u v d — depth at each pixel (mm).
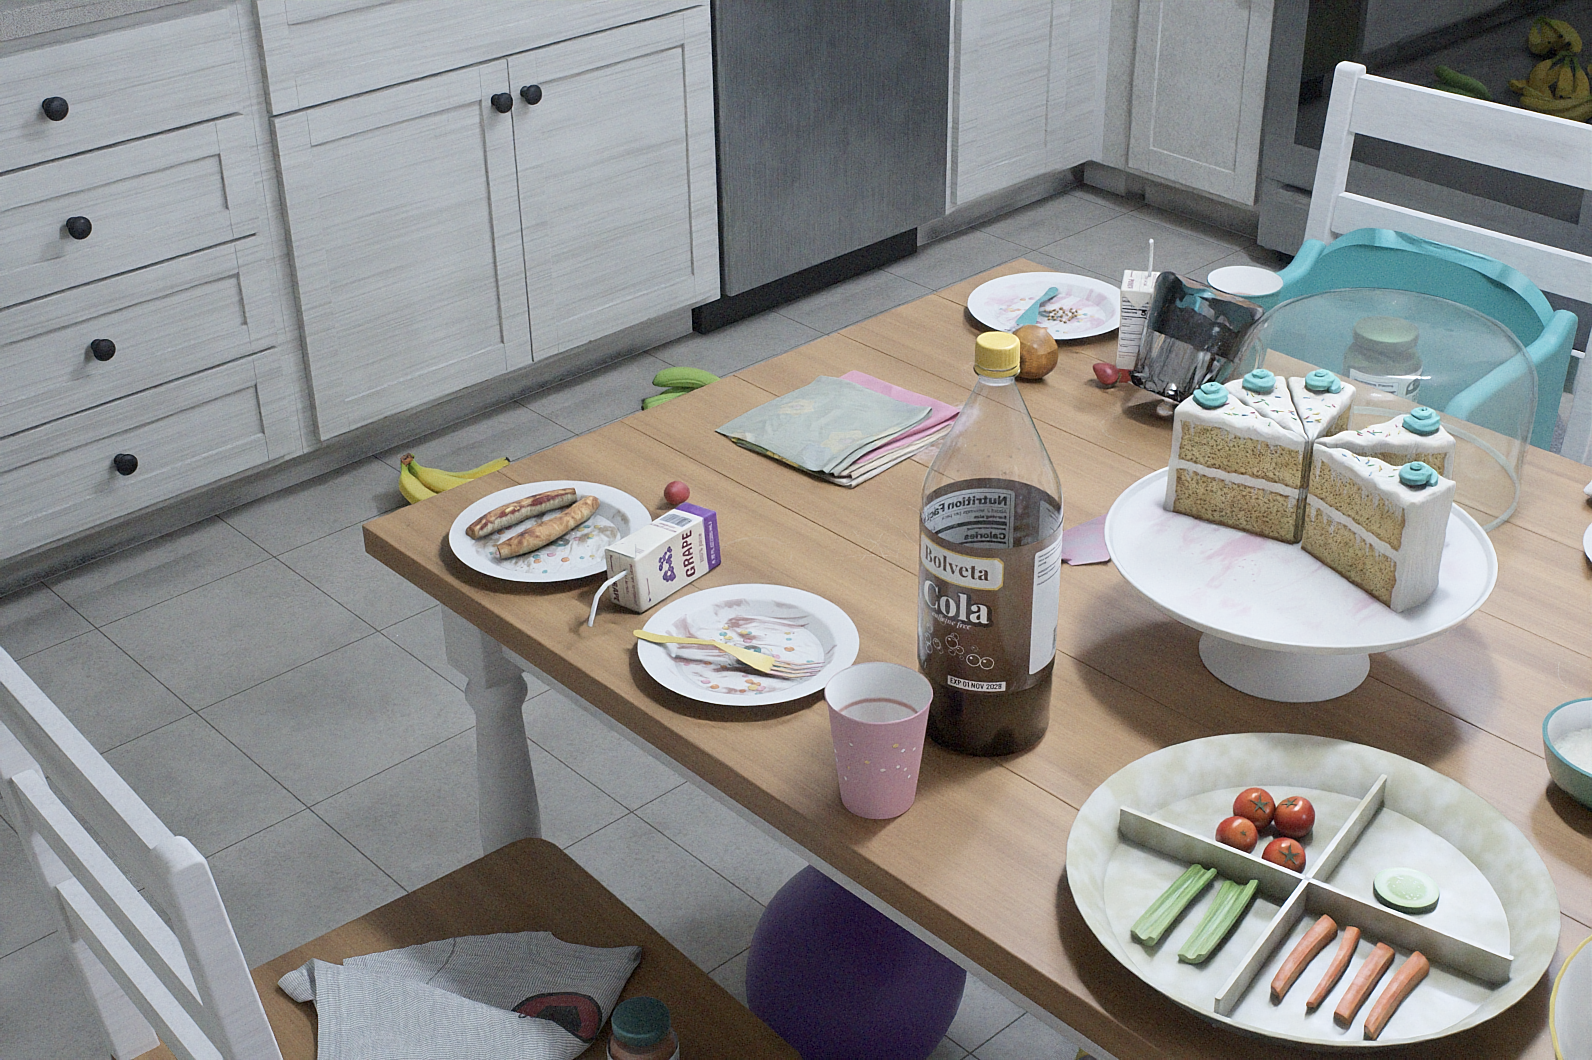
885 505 1896
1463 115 2389
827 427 1997
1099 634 1703
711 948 2483
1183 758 1510
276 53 3076
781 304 4144
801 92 3851
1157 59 4311
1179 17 4236
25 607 3178
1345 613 1536
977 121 4238
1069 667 1661
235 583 3232
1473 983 1332
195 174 3063
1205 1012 1272
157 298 3094
